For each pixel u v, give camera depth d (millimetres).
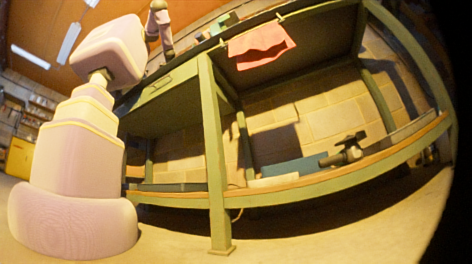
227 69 871
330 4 373
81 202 314
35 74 2387
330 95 739
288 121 881
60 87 3059
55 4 1240
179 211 1122
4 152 1446
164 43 764
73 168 359
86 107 493
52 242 184
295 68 837
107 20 1839
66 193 313
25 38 1465
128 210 455
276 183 394
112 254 292
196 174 1161
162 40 751
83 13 1592
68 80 2900
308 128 785
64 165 343
